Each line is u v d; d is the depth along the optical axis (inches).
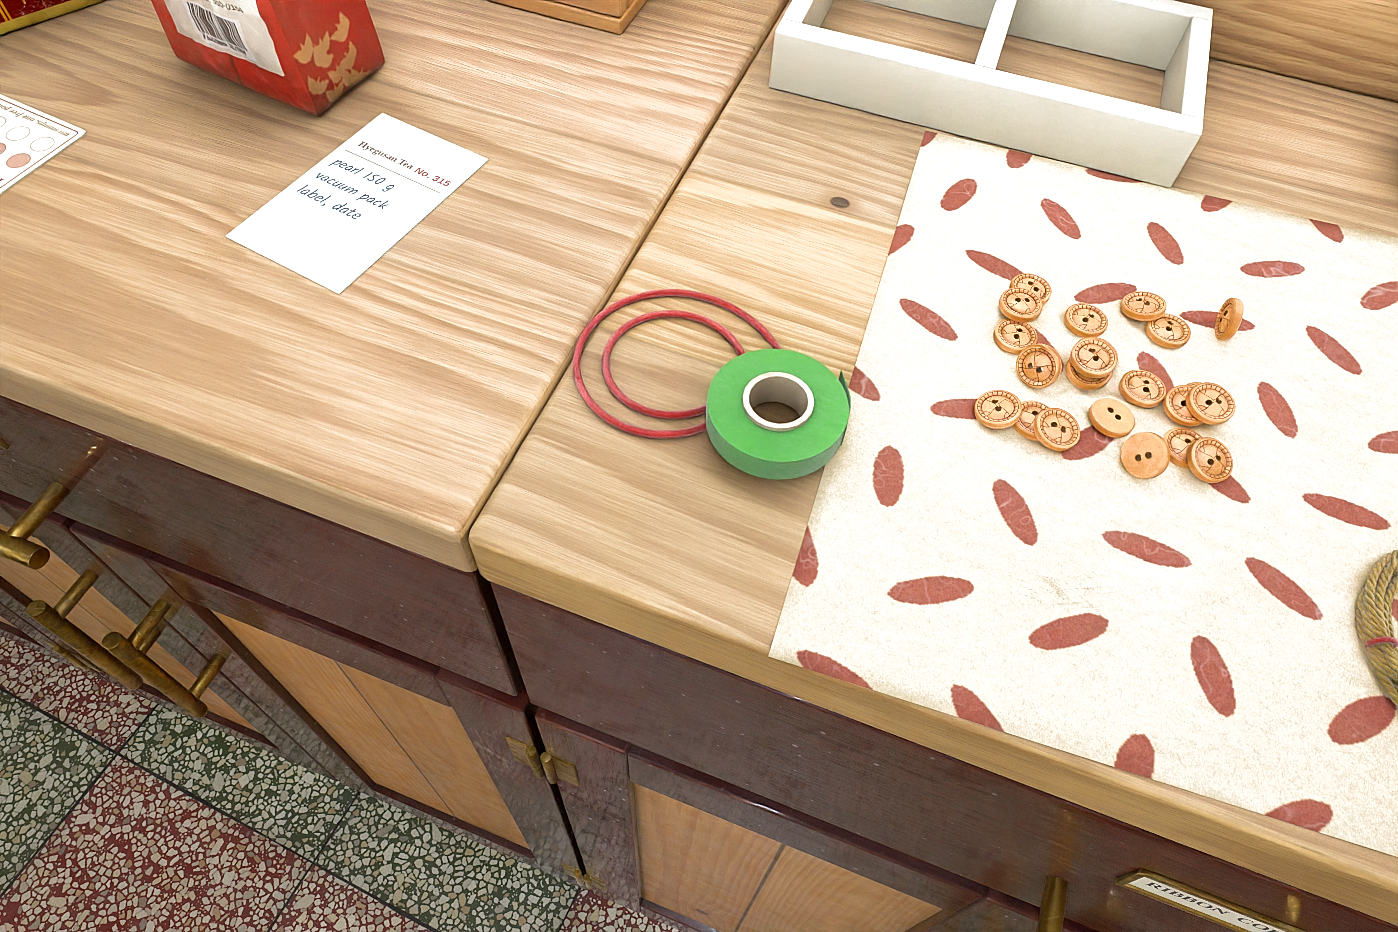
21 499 22.31
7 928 41.44
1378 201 17.92
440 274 15.95
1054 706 12.08
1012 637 12.60
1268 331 15.90
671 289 15.79
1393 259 17.00
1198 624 12.81
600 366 14.96
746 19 20.57
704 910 33.80
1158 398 14.78
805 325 15.61
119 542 21.77
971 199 17.51
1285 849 11.37
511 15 20.32
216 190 16.91
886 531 13.45
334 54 17.72
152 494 17.25
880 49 17.92
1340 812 11.46
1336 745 11.93
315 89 17.56
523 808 29.06
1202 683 12.33
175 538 19.08
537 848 34.70
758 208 17.17
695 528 13.37
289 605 19.96
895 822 16.40
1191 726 12.00
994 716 11.98
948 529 13.50
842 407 13.81
